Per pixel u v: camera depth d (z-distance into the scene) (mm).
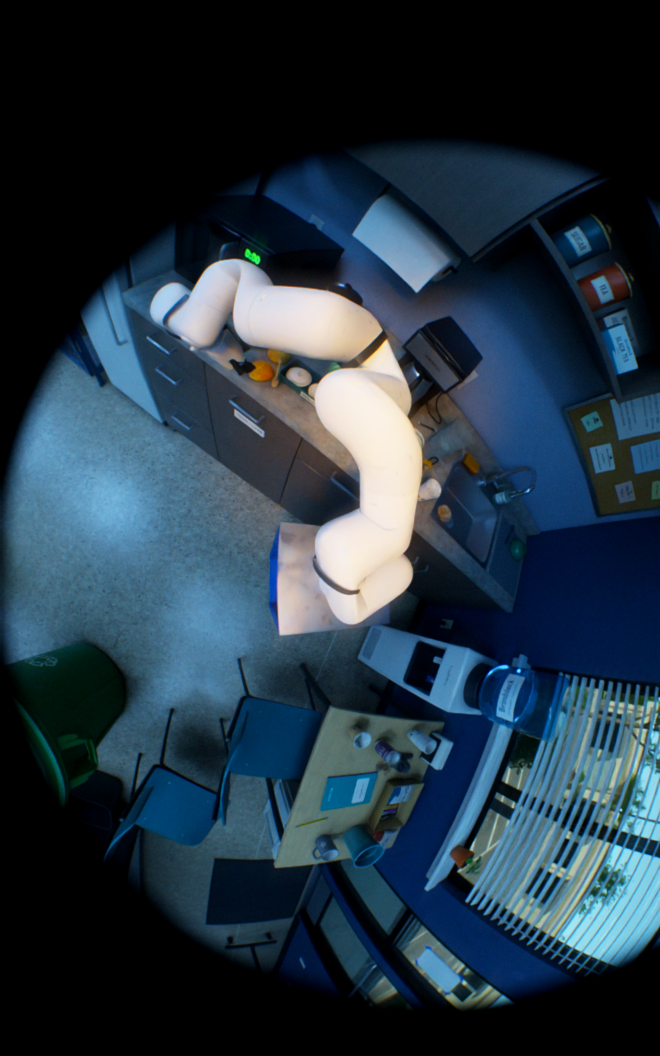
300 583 550
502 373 676
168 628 742
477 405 847
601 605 937
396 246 242
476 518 1306
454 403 856
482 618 1433
